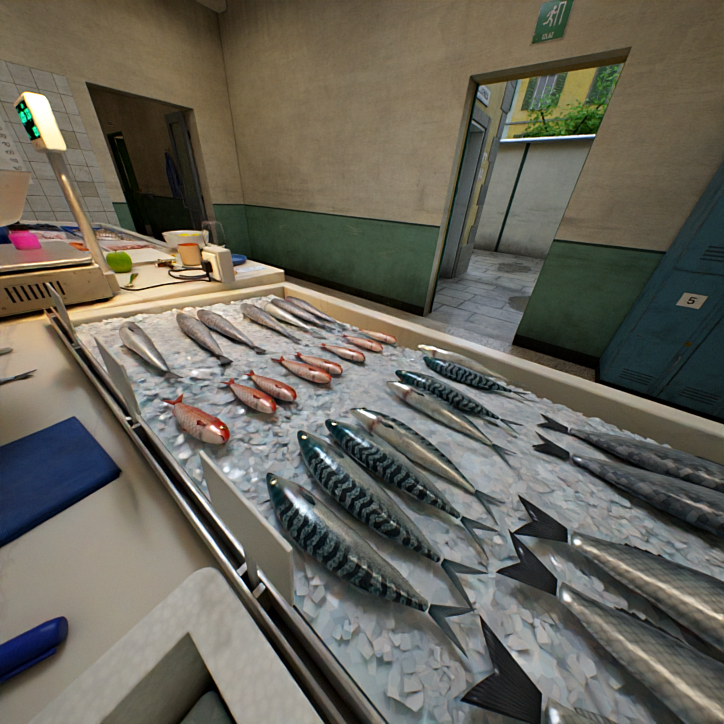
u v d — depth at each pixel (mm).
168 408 428
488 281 4861
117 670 118
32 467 309
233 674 119
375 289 3508
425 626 223
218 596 141
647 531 327
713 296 1569
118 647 124
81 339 610
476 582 259
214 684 165
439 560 257
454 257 4682
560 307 2360
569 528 318
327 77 2848
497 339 2807
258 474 338
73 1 2568
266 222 4325
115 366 281
